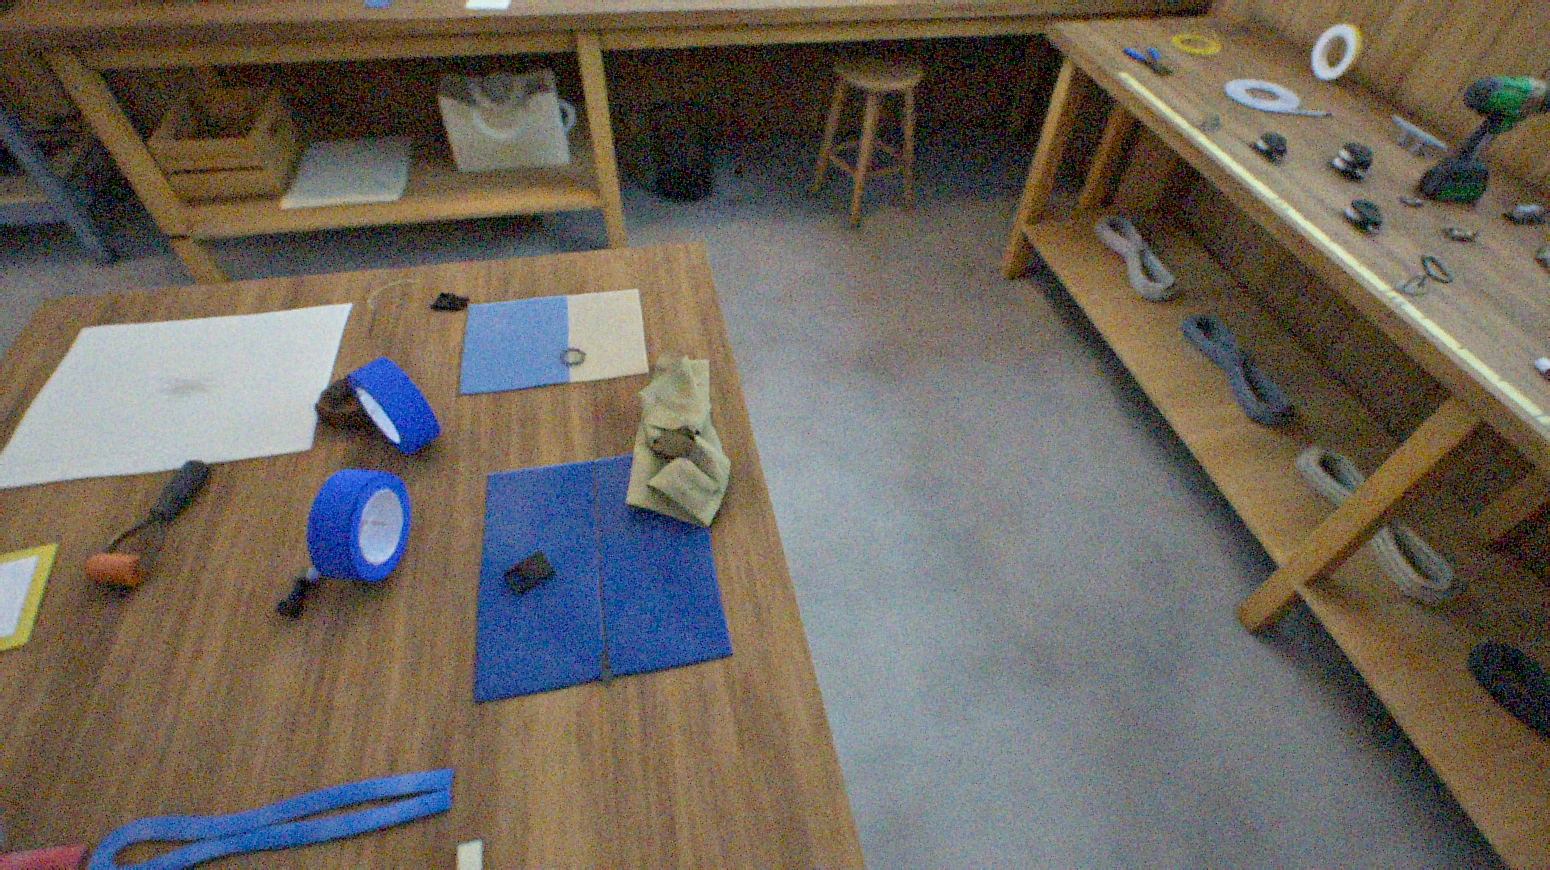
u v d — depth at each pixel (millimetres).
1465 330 1218
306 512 874
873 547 1840
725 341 1113
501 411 997
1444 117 1723
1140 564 1844
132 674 737
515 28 1953
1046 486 1997
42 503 865
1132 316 2152
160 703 720
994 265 2674
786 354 2302
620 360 1072
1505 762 1332
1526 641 1499
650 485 890
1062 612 1744
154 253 2490
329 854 641
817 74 3086
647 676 761
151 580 806
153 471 902
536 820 667
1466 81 1670
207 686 733
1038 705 1590
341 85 2726
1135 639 1706
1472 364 1158
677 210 2818
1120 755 1528
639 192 2890
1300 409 1923
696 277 1215
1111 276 2281
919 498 1950
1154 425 2171
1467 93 1381
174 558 826
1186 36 2044
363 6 1920
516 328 1108
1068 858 1395
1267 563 1864
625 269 1220
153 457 916
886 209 2893
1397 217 1451
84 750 688
